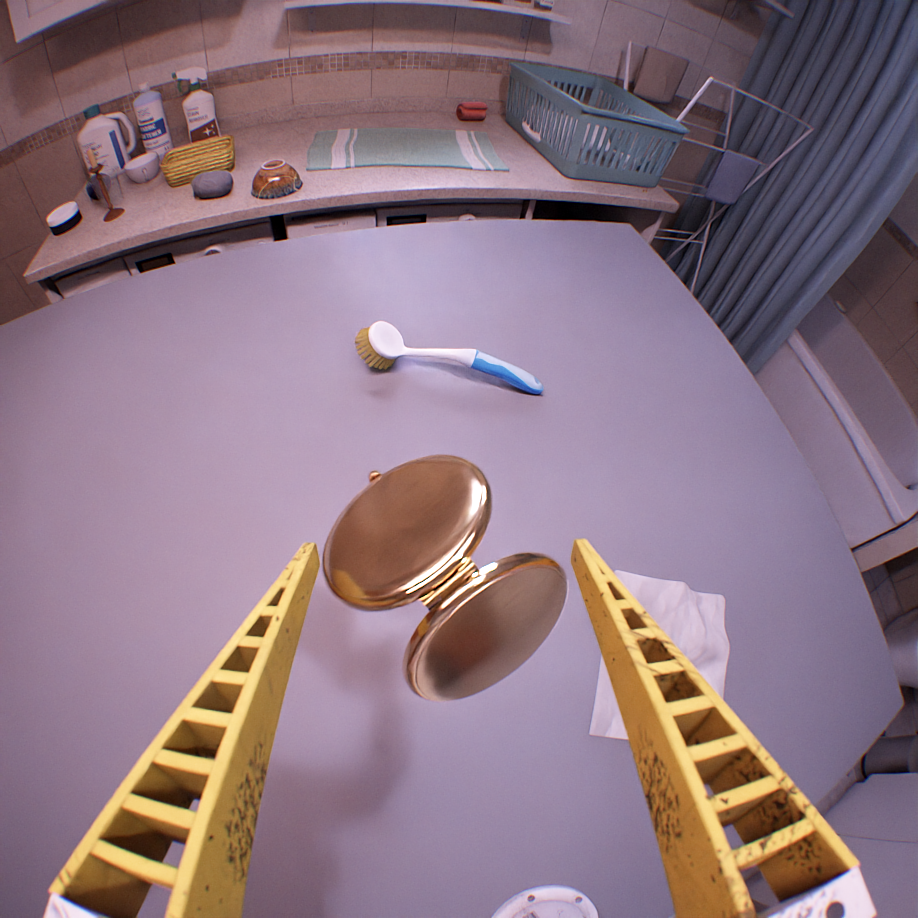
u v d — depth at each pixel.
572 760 0.393
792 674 0.455
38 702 0.320
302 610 0.122
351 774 0.364
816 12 0.605
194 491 0.489
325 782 0.356
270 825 0.322
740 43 0.944
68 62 0.543
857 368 1.556
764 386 1.574
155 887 0.250
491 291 0.732
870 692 0.440
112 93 0.710
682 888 0.052
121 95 0.731
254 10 0.686
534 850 0.340
